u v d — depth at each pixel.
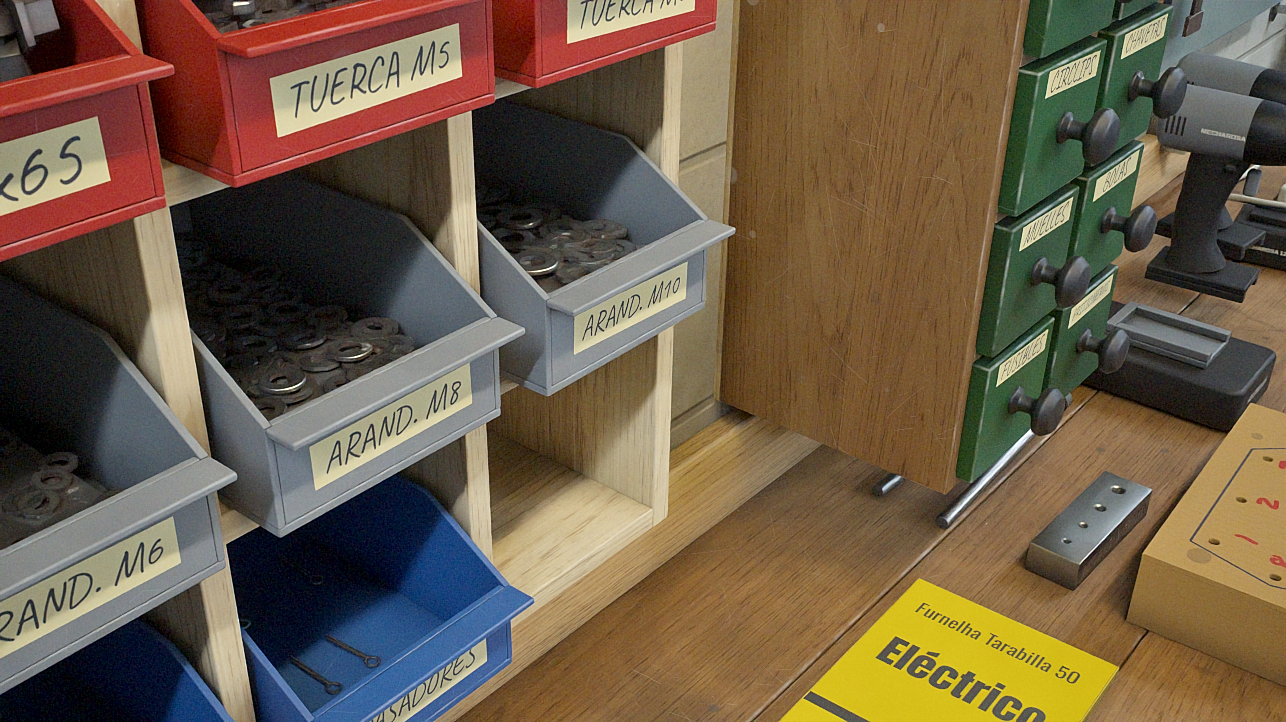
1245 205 1.522
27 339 0.442
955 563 1.004
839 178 0.864
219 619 0.456
